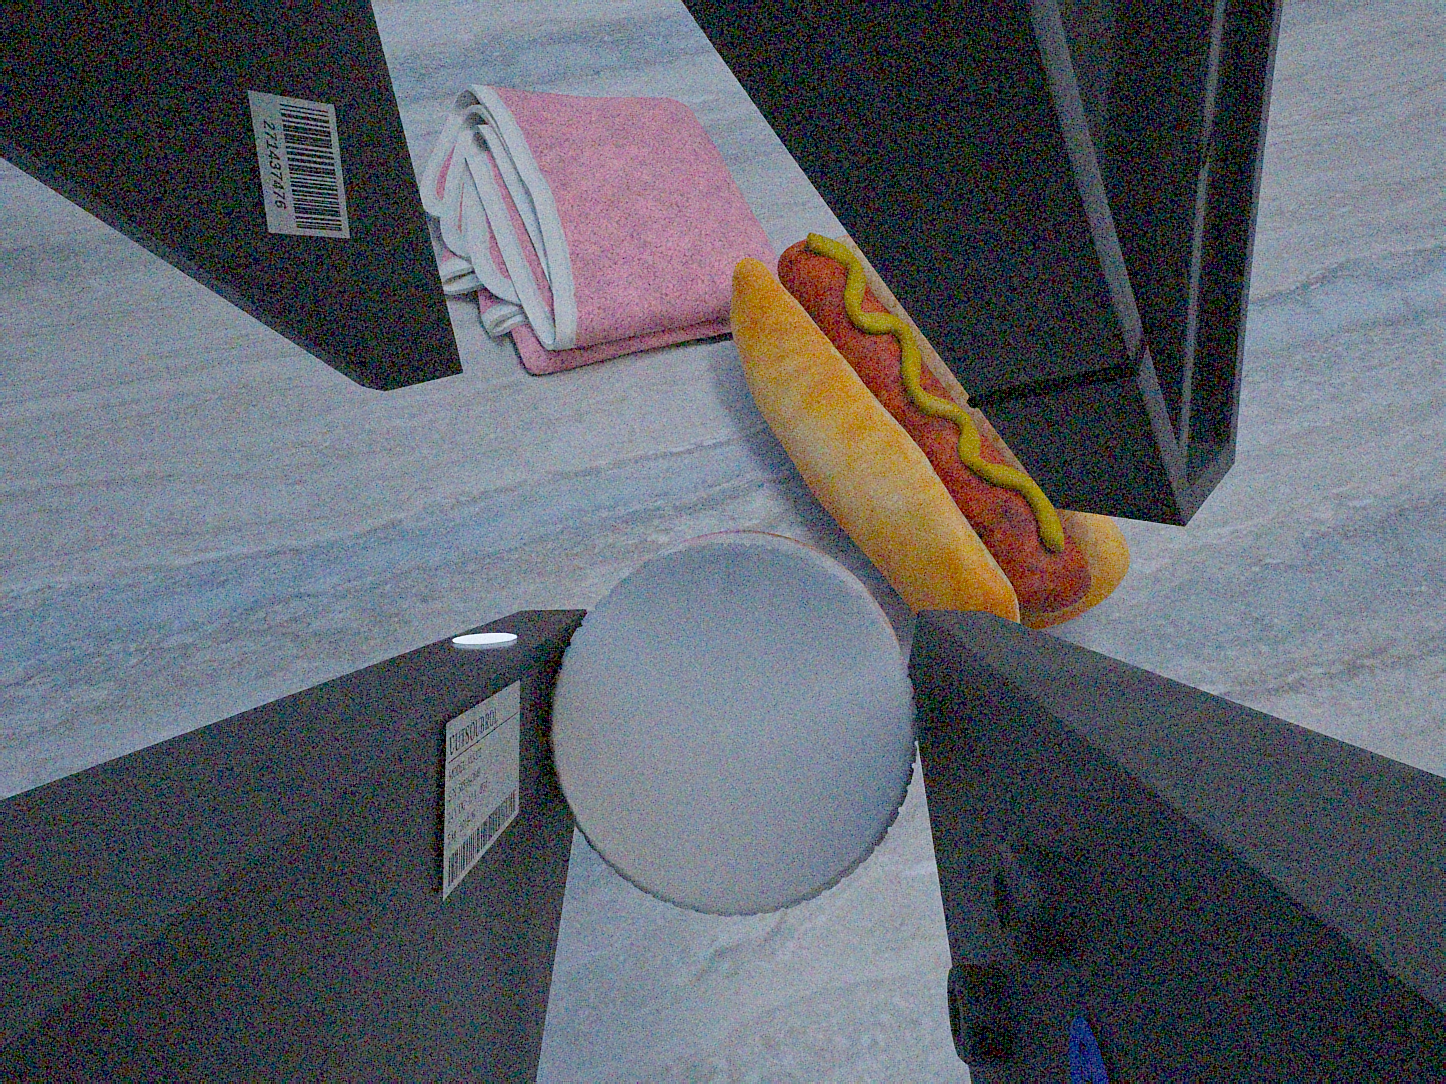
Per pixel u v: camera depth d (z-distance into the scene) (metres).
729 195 0.356
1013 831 0.062
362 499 0.312
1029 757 0.058
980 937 0.072
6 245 0.375
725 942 0.238
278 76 0.100
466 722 0.056
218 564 0.298
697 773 0.076
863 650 0.076
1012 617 0.246
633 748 0.076
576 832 0.252
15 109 0.088
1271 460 0.320
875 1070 0.224
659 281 0.332
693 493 0.313
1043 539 0.246
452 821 0.054
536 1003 0.077
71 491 0.313
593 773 0.076
